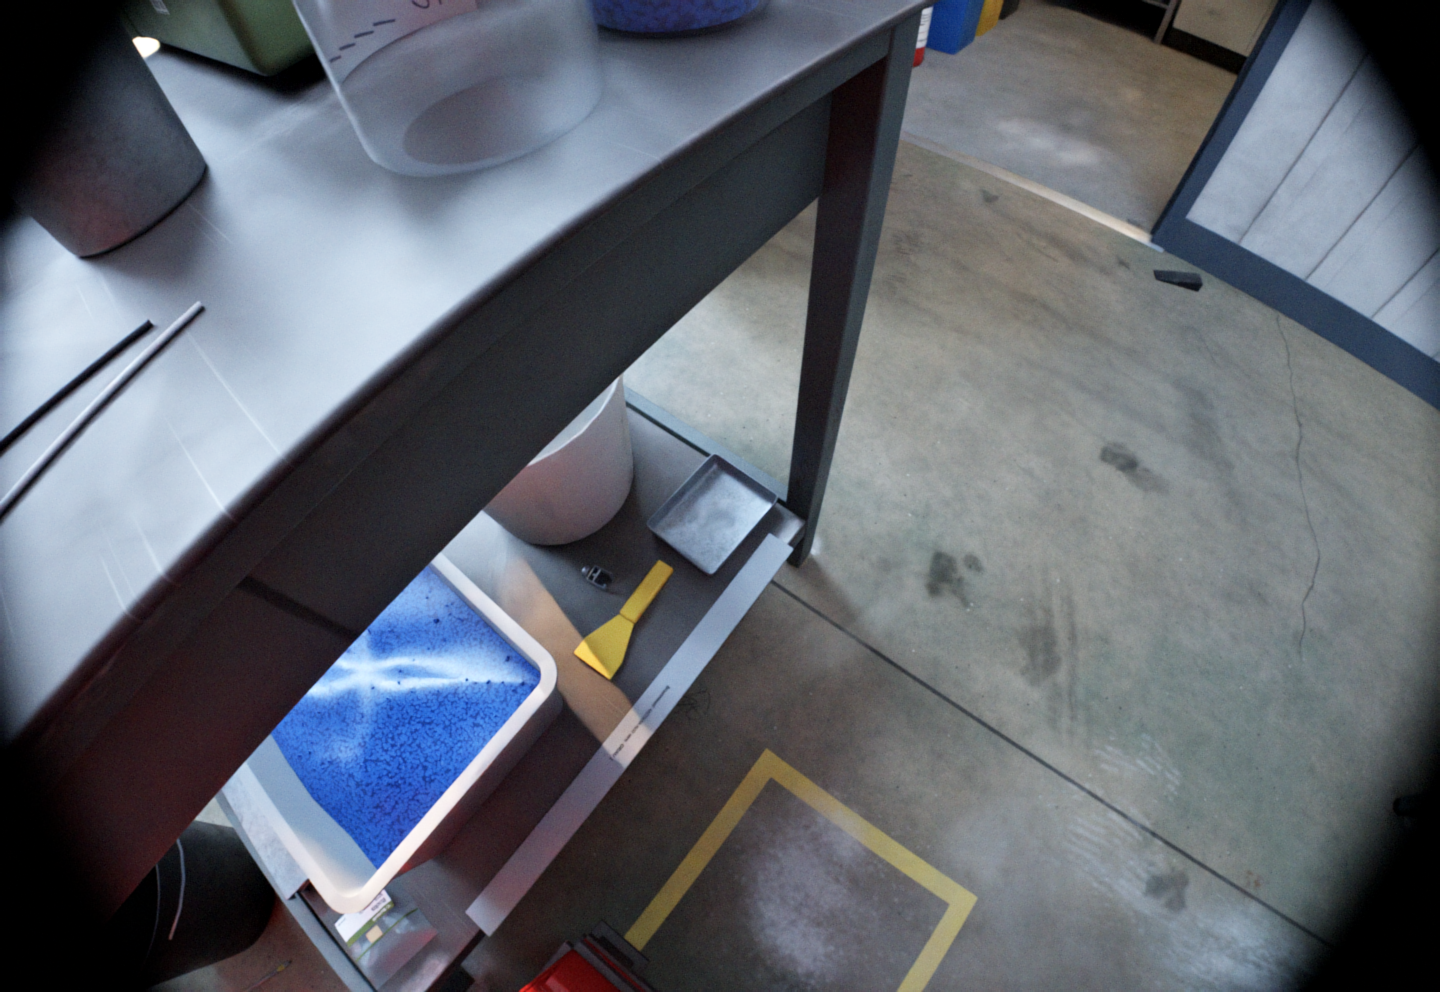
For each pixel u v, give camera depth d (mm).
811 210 1486
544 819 628
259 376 126
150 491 110
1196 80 1993
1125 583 953
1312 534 976
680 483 855
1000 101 1804
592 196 153
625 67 196
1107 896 712
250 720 213
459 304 134
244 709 208
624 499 831
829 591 973
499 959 706
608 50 205
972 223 1452
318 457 152
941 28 1940
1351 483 1029
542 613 763
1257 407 1136
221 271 149
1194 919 680
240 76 235
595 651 730
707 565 788
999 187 1539
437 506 252
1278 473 1049
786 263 1380
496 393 248
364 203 160
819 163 372
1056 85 1887
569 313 259
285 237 154
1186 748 806
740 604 754
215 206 169
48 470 115
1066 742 829
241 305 140
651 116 175
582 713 697
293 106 205
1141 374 1187
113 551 103
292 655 219
